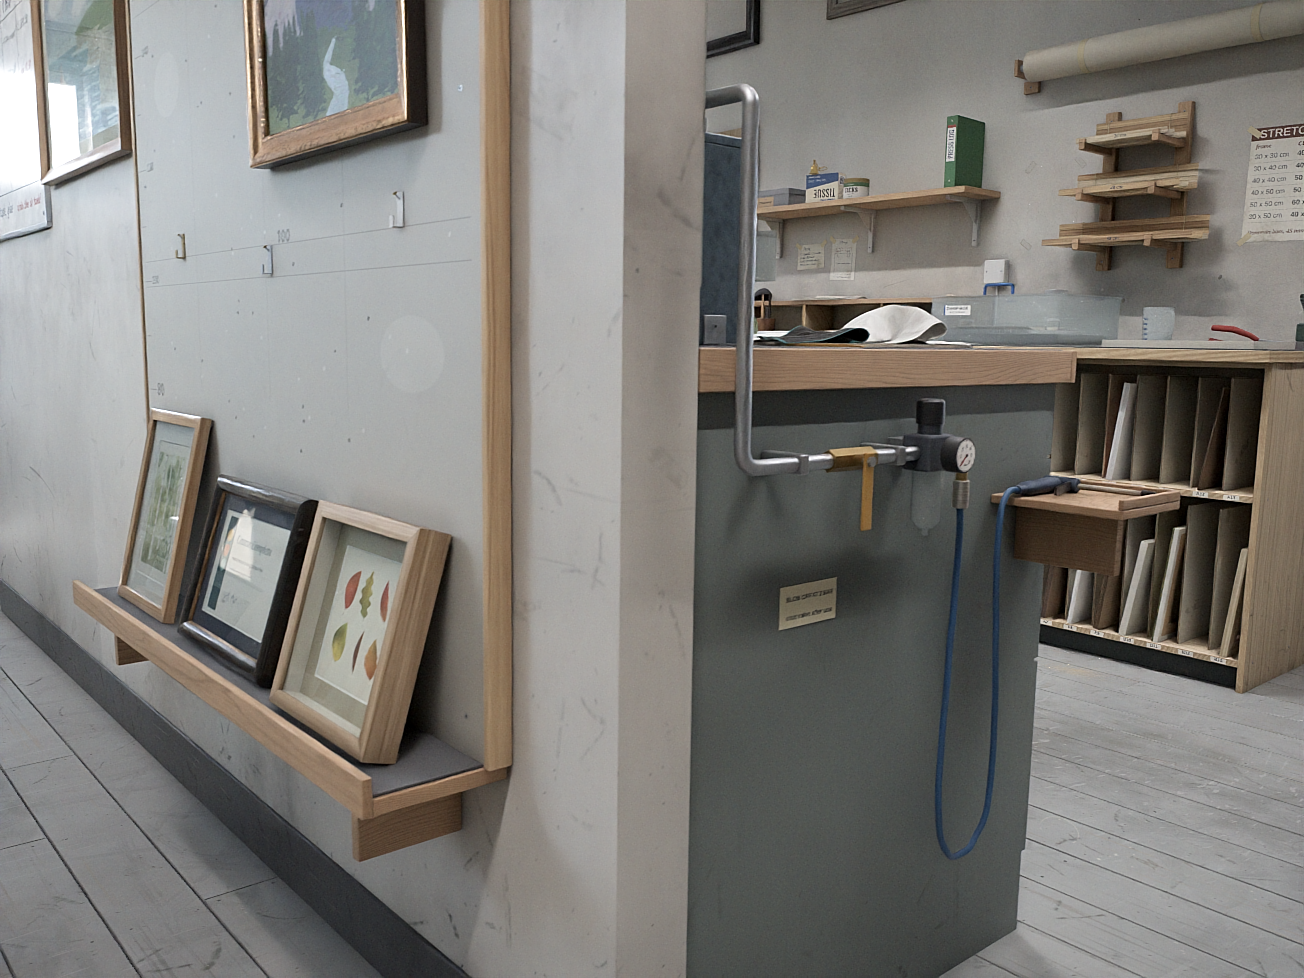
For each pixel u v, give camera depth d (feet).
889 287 14.581
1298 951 5.466
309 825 5.710
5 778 7.346
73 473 8.913
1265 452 9.236
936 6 13.698
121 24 6.863
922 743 4.882
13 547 11.025
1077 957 5.383
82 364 8.426
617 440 3.503
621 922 3.736
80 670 9.191
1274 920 5.757
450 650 4.233
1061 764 7.862
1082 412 10.614
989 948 5.454
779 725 4.234
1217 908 5.872
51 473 9.504
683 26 3.460
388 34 4.116
